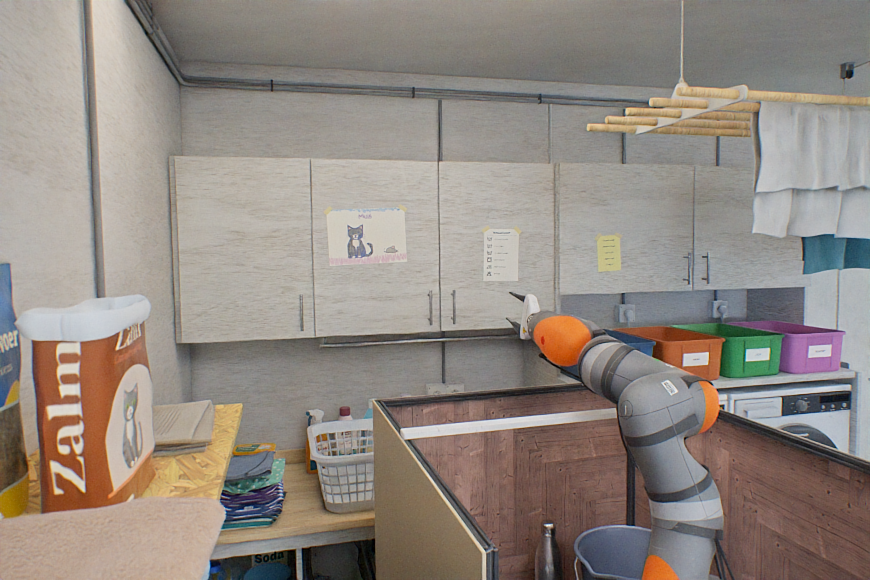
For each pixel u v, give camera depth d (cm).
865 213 175.5
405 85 266.6
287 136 255.7
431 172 235.6
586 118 288.4
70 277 114.4
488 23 208.1
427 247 236.9
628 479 200.8
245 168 218.8
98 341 65.5
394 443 146.7
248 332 222.3
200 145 247.6
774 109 163.3
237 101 250.1
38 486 81.3
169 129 219.2
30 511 73.4
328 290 228.5
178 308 217.9
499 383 285.3
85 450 65.5
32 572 45.0
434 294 238.6
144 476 79.3
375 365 270.4
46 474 64.7
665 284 259.0
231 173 217.8
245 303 221.5
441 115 269.5
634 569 179.5
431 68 259.5
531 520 192.6
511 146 280.1
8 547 48.4
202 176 215.5
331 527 204.8
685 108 168.2
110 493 67.3
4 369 69.9
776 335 247.1
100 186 128.4
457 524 98.6
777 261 272.3
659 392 119.9
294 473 249.9
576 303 292.6
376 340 269.9
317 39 221.7
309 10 194.7
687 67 263.1
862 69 269.7
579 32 218.1
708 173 261.1
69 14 118.0
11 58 92.0
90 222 127.1
